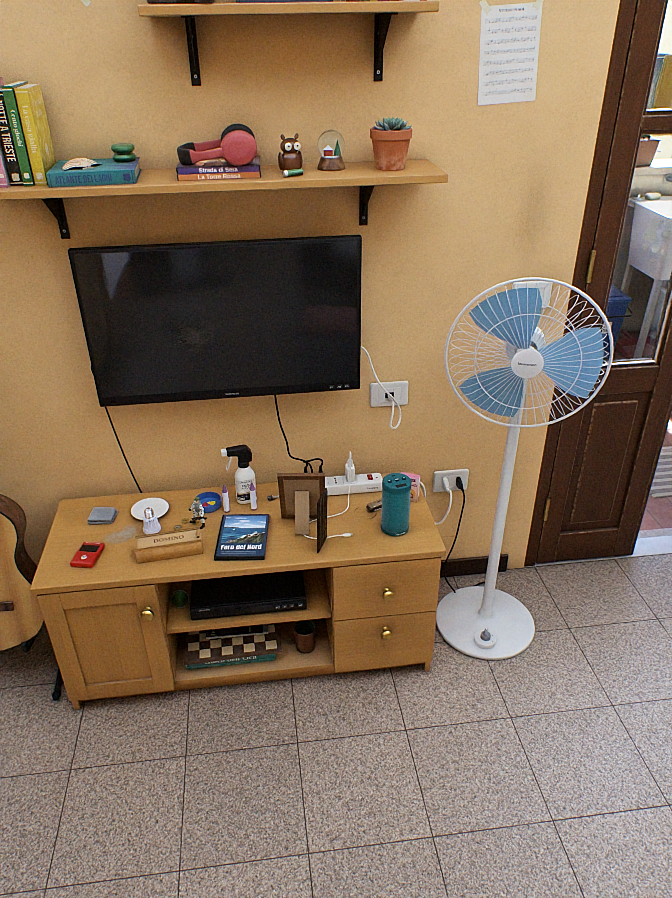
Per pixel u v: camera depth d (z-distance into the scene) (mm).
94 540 1973
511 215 1913
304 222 1853
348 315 1898
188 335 1869
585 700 2091
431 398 2178
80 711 2082
